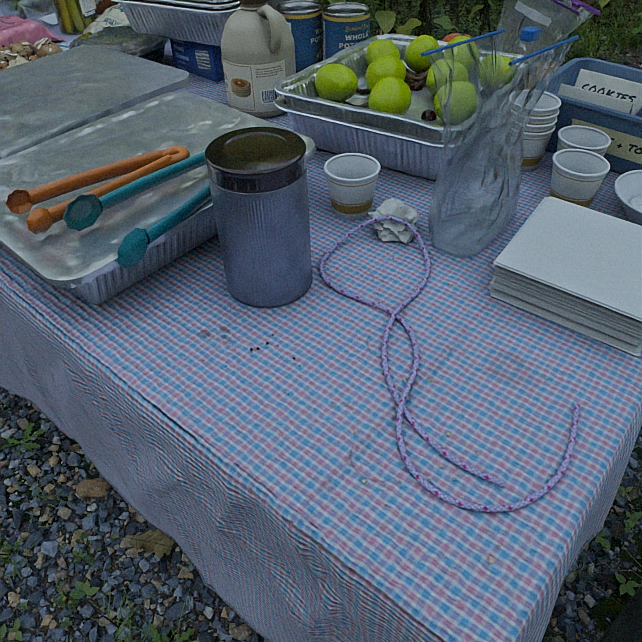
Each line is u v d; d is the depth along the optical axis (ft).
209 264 1.942
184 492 1.713
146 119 2.296
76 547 3.725
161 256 1.855
